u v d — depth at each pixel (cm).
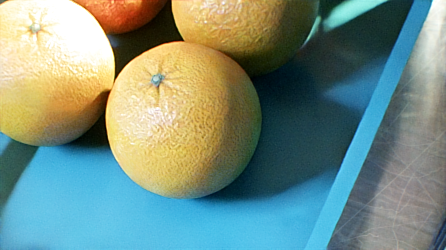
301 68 42.3
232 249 38.9
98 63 38.0
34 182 41.9
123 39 44.6
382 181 39.6
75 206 41.0
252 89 36.4
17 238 40.8
